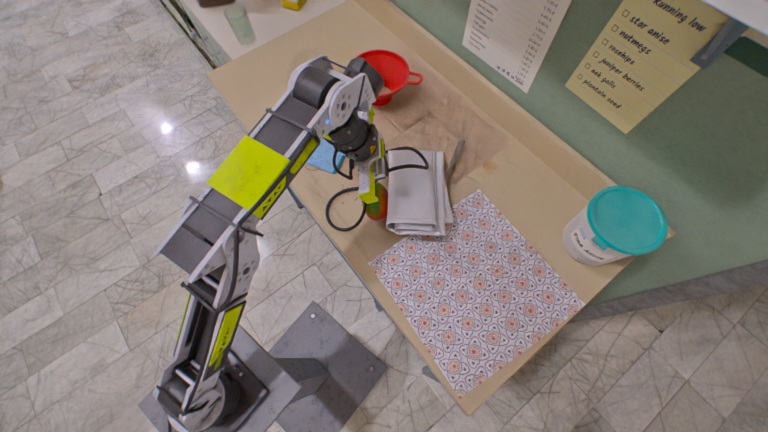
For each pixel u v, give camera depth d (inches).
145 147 74.12
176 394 18.76
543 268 26.60
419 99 33.73
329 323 57.62
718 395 52.34
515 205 28.90
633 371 53.98
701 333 55.97
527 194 29.29
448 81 34.70
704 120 19.15
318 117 15.13
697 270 25.18
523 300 25.67
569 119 26.44
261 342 57.37
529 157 30.79
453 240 27.72
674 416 51.39
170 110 78.16
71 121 77.63
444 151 31.22
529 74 26.93
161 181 70.53
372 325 57.86
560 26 22.65
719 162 19.79
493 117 32.33
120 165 72.40
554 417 51.74
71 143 75.10
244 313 59.24
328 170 30.40
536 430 51.14
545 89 26.60
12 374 56.25
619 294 33.94
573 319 44.08
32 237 66.17
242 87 35.11
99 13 92.60
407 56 36.27
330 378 54.21
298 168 15.47
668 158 22.04
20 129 77.07
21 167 72.88
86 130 76.45
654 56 19.24
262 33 40.60
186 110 78.03
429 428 51.72
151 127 76.30
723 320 56.69
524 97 28.80
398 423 51.98
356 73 16.43
